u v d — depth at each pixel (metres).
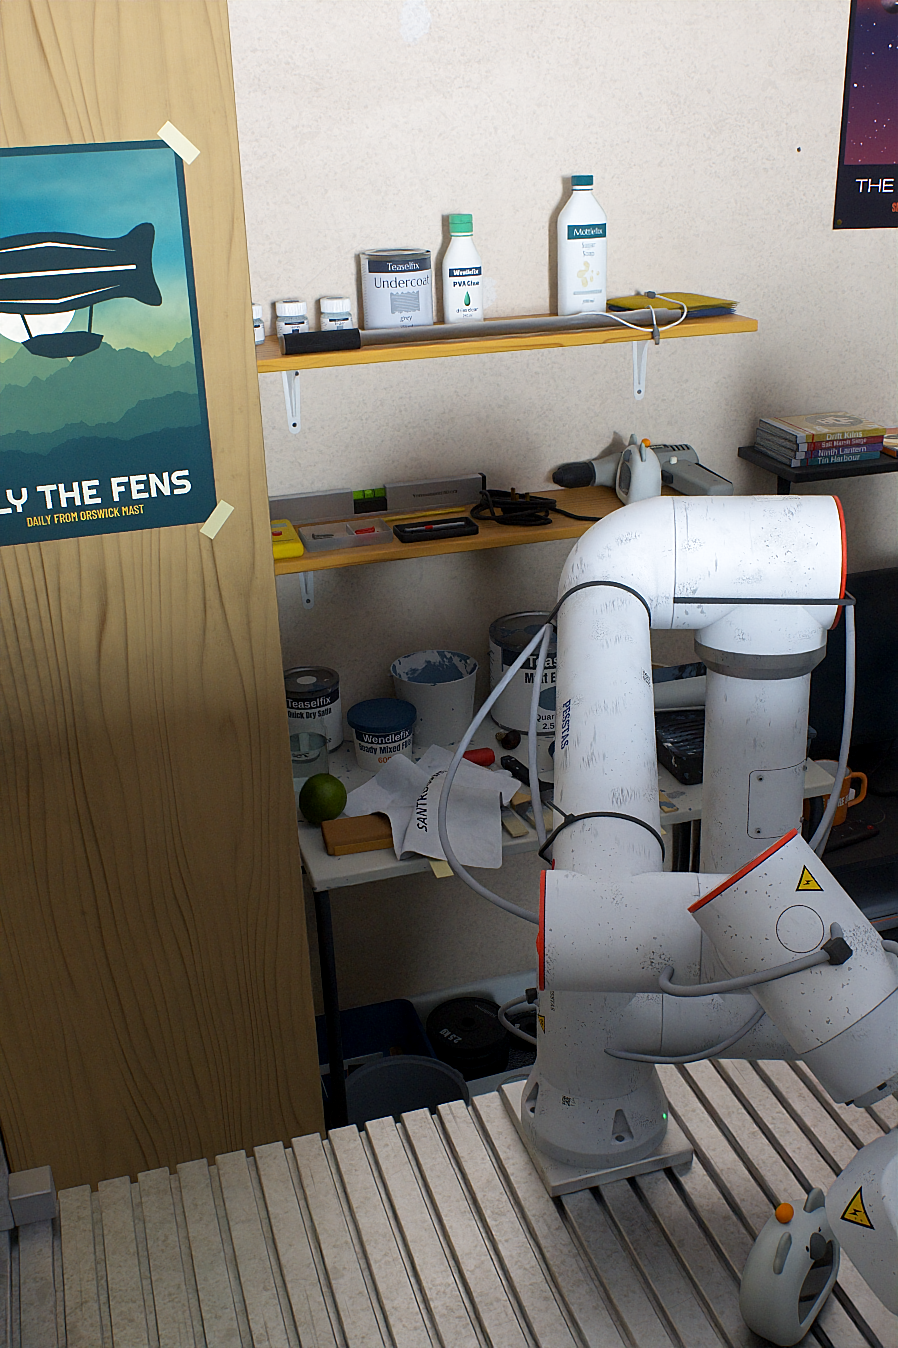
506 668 2.195
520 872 2.568
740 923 0.737
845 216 2.255
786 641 1.110
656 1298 1.156
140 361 1.451
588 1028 1.226
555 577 2.352
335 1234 1.228
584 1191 1.268
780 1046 1.217
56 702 1.568
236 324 1.468
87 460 1.474
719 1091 1.391
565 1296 1.155
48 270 1.388
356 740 2.116
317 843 1.919
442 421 2.182
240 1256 1.207
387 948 2.543
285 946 1.790
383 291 1.962
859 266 2.301
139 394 1.464
